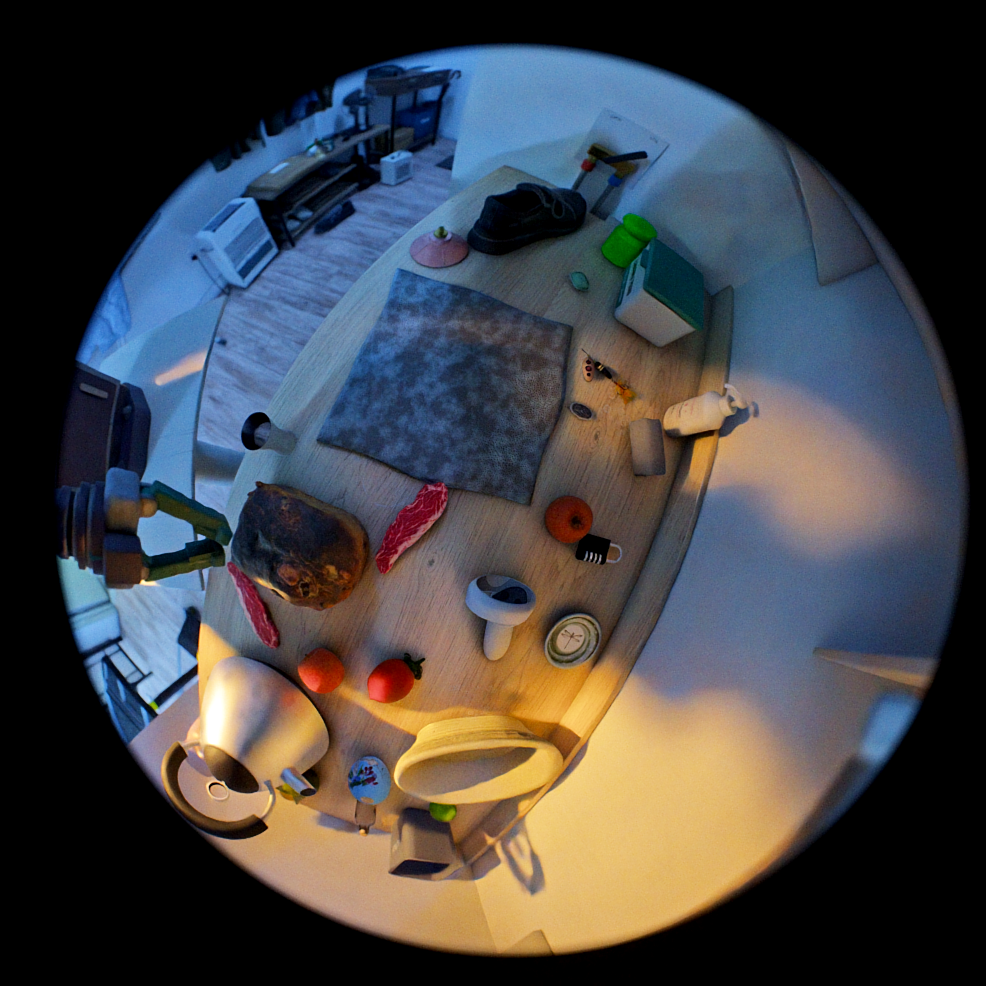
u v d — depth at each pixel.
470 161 0.411
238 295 0.940
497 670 0.402
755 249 0.347
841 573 0.168
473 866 0.303
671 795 0.195
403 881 0.206
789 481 0.274
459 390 0.386
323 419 0.342
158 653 0.756
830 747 0.085
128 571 0.077
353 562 0.286
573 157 0.343
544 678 0.421
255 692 0.237
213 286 0.807
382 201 1.138
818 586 0.190
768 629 0.228
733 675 0.238
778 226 0.253
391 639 0.364
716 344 0.488
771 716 0.166
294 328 1.070
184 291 0.623
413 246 0.357
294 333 1.072
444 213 0.376
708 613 0.319
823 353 0.239
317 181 0.782
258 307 0.993
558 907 0.129
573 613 0.410
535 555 0.416
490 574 0.400
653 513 0.470
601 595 0.444
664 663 0.340
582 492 0.435
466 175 0.462
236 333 0.966
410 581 0.373
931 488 0.074
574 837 0.239
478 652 0.395
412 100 0.659
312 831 0.234
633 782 0.250
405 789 0.271
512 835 0.321
